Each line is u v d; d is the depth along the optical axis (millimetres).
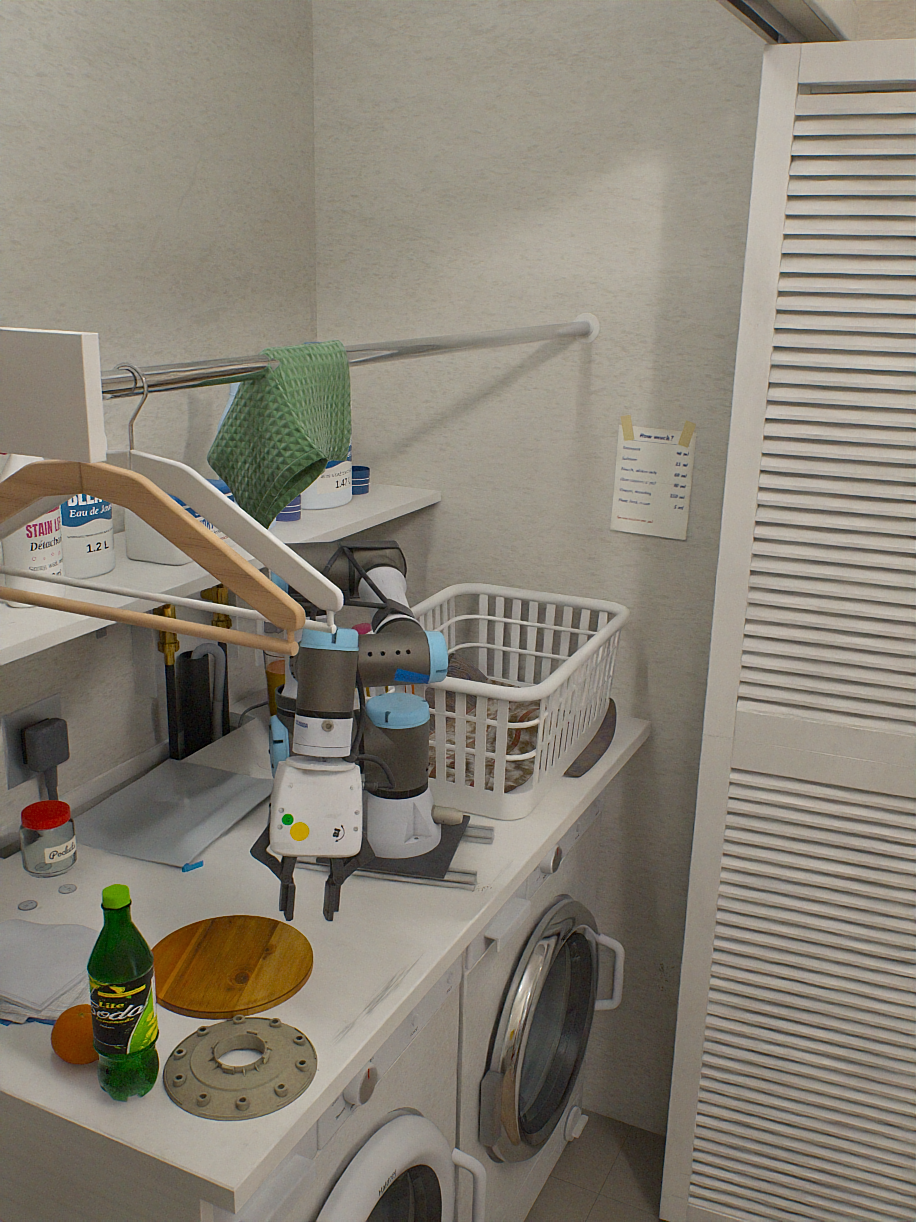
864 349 1648
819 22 1577
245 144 1997
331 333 2266
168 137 1824
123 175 1749
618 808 2254
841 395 1681
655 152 1912
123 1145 1118
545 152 1991
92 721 1865
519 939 1894
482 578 2257
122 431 1828
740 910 1949
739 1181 2092
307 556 1501
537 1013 2205
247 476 1222
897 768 1787
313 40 2126
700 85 1855
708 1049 2042
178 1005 1304
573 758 1964
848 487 1709
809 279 1659
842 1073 1972
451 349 1557
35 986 1329
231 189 1981
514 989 1860
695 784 2170
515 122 2001
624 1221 2187
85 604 1030
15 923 1451
